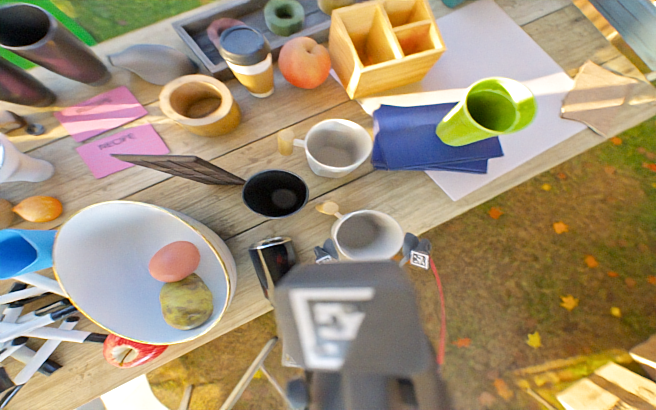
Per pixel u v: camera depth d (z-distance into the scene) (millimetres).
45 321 297
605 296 1164
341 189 373
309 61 317
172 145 365
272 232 361
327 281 79
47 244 260
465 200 383
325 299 78
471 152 345
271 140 375
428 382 95
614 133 410
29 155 352
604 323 1149
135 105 365
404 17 346
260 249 294
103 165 354
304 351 83
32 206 319
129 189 355
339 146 365
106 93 365
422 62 337
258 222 362
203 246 345
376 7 312
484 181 388
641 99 420
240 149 371
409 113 346
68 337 305
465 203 383
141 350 277
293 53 311
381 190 377
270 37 382
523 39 417
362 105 389
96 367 329
